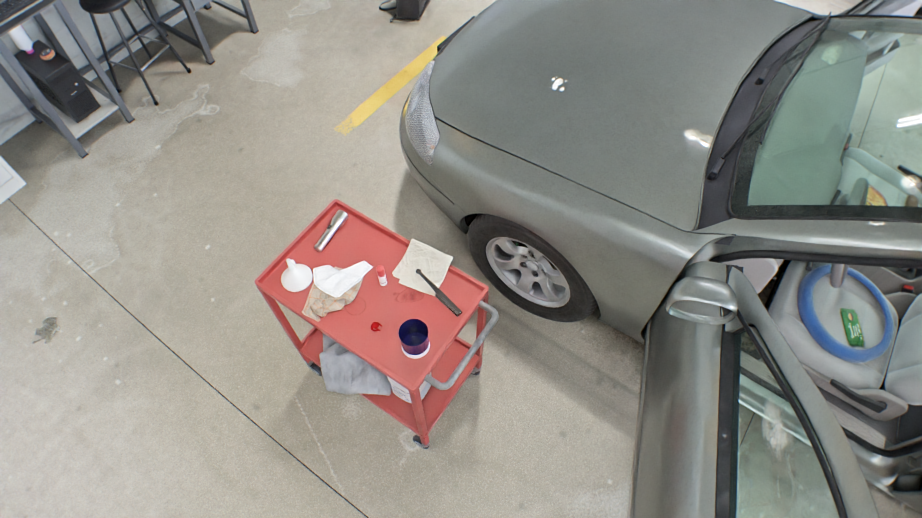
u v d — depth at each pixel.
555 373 2.521
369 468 2.288
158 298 2.688
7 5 2.458
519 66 2.351
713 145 2.009
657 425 1.672
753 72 2.226
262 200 3.015
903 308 2.238
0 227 2.900
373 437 2.357
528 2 2.681
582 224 1.942
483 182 2.127
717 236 1.754
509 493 2.244
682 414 1.550
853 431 2.040
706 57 2.246
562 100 2.189
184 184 3.069
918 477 1.914
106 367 2.492
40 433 2.318
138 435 2.332
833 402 2.180
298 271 1.803
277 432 2.358
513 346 2.588
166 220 2.937
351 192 3.052
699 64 2.221
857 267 2.295
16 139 3.253
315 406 2.423
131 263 2.791
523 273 2.517
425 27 3.835
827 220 1.573
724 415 1.451
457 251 2.860
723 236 1.744
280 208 2.988
